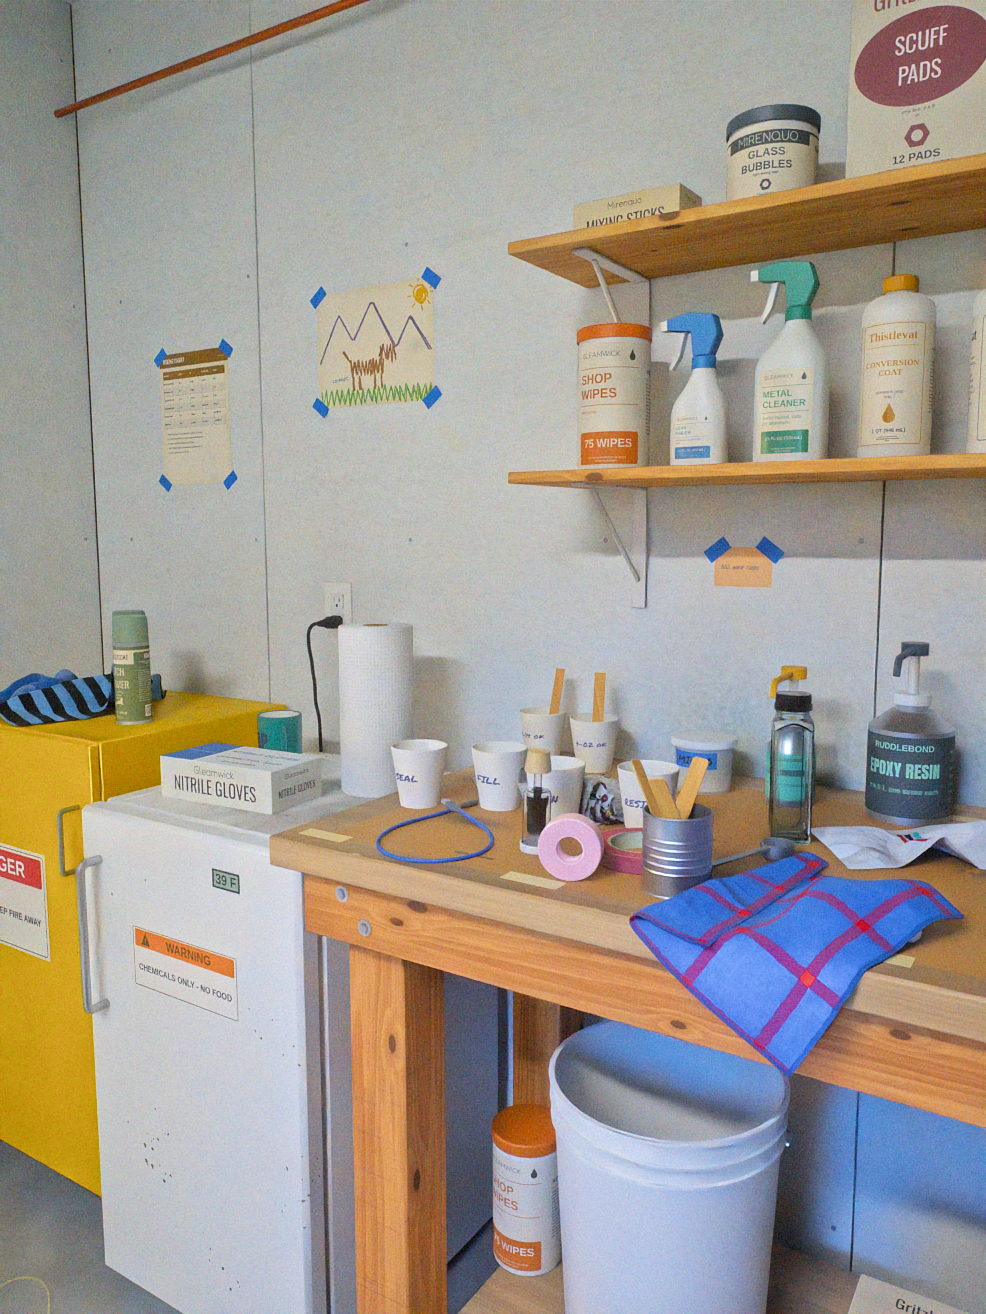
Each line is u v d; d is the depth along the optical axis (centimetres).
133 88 206.9
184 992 149.7
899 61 115.9
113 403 228.4
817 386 128.1
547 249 138.4
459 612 181.4
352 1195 148.4
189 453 216.0
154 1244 160.4
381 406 186.4
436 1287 133.2
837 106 137.9
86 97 222.9
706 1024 96.8
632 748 165.0
